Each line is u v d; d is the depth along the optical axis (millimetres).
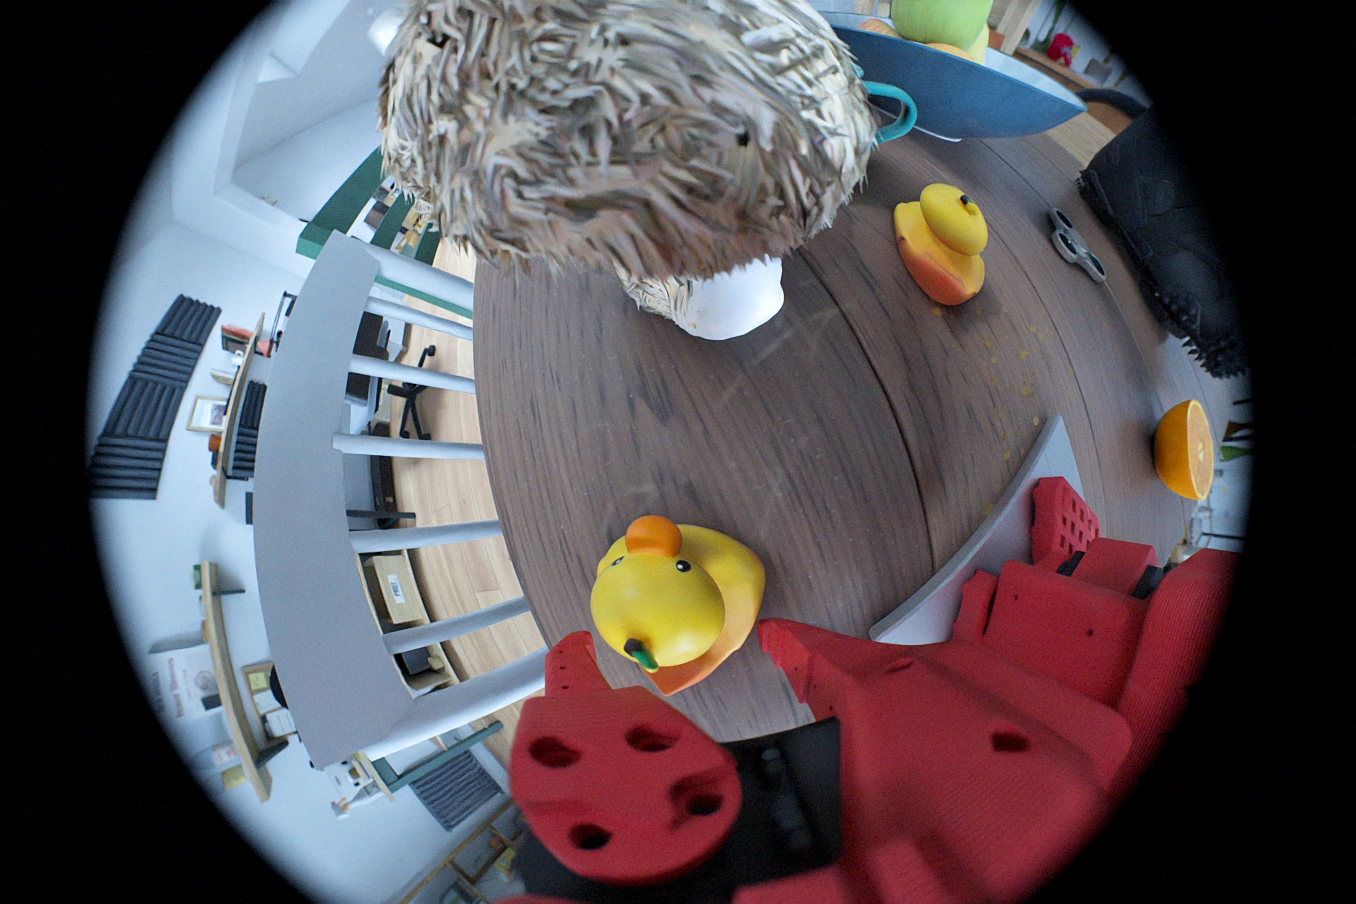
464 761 702
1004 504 61
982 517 71
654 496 113
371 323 763
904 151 92
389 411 1489
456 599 1093
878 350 96
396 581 987
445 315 1374
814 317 105
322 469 93
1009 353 70
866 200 101
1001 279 71
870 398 95
